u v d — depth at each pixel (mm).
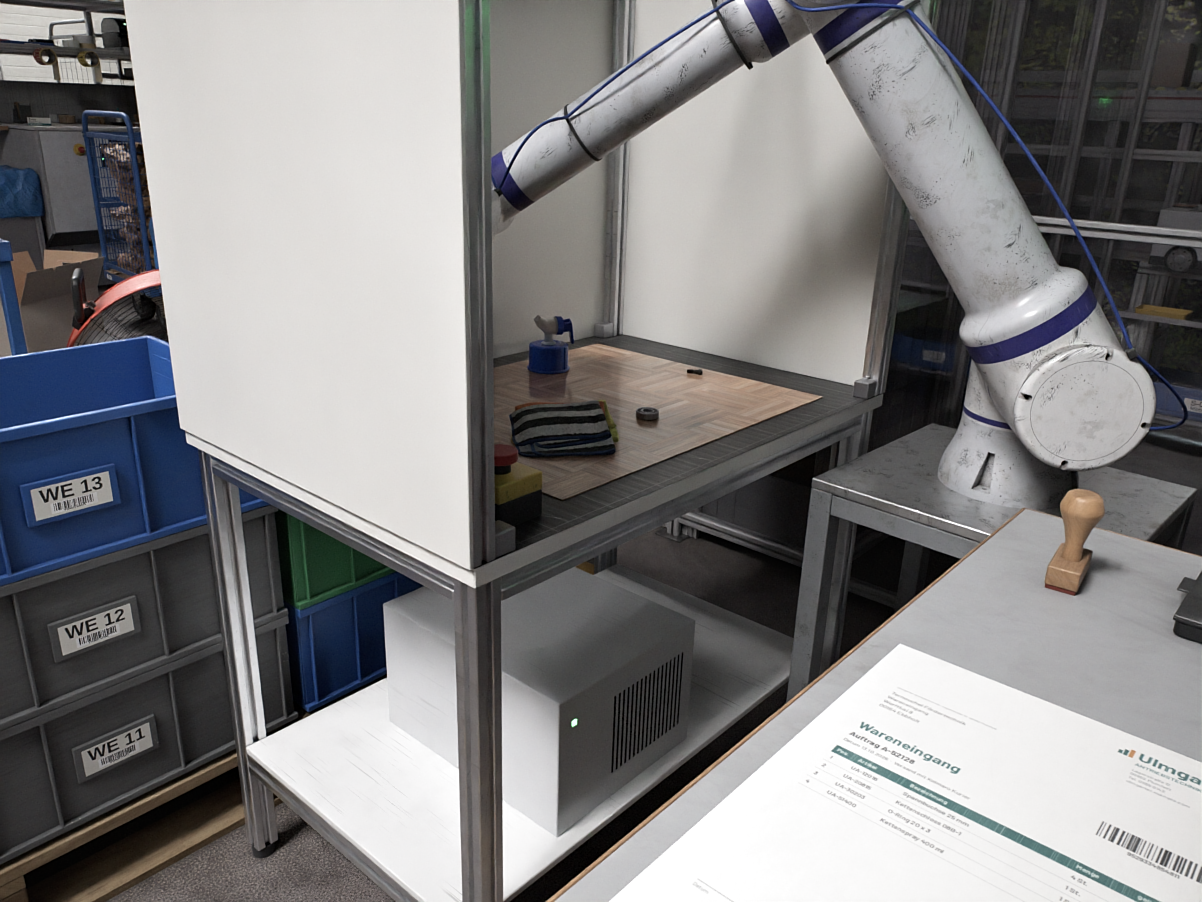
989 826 439
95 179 5074
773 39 1208
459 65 773
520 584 1015
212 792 1677
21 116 5970
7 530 1237
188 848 1561
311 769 1430
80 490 1288
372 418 984
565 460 1234
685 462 1246
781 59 1572
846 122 1524
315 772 1424
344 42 865
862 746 493
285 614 1597
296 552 1591
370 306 938
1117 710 531
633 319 1925
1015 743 499
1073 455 1138
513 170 1322
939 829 436
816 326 1650
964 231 1102
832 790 459
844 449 1619
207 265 1144
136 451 1332
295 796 1394
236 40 982
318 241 972
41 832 1377
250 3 949
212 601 1494
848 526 1652
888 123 1085
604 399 1502
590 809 1359
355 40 853
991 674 561
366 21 837
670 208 1796
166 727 1489
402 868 1250
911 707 527
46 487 1254
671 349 1843
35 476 1247
